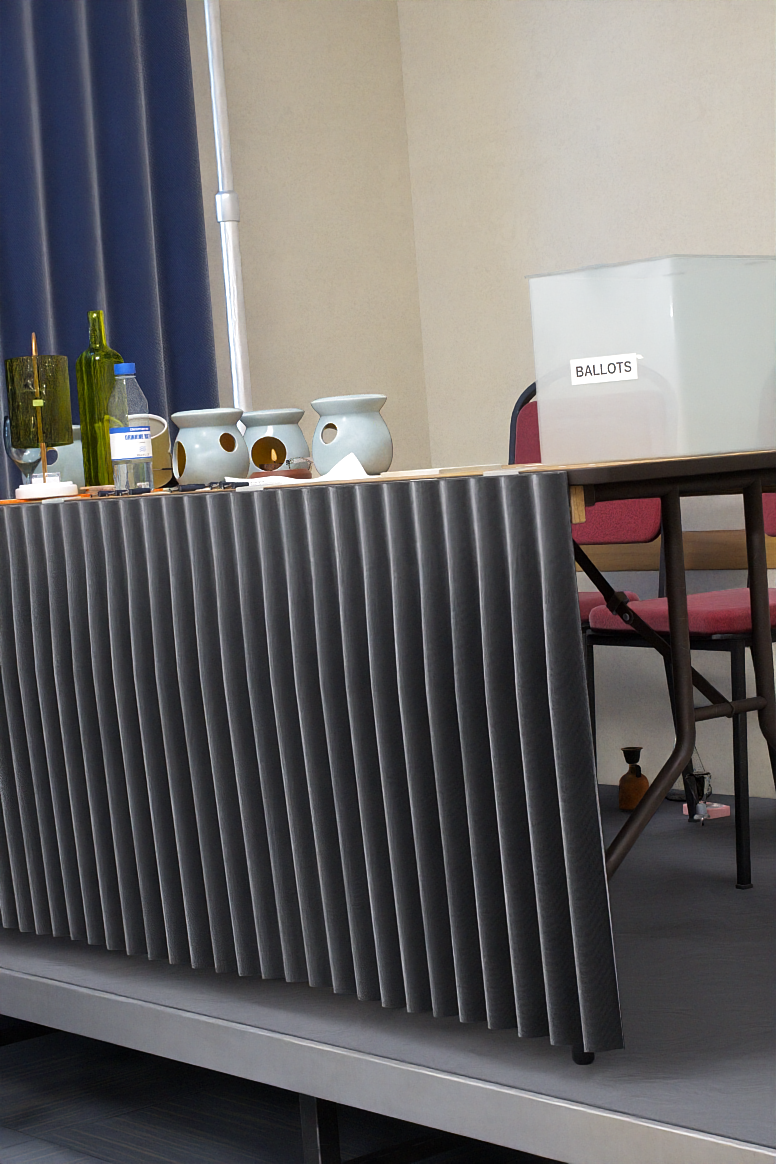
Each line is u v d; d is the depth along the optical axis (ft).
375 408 11.942
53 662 11.733
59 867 12.066
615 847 9.586
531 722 9.103
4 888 12.504
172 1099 13.061
